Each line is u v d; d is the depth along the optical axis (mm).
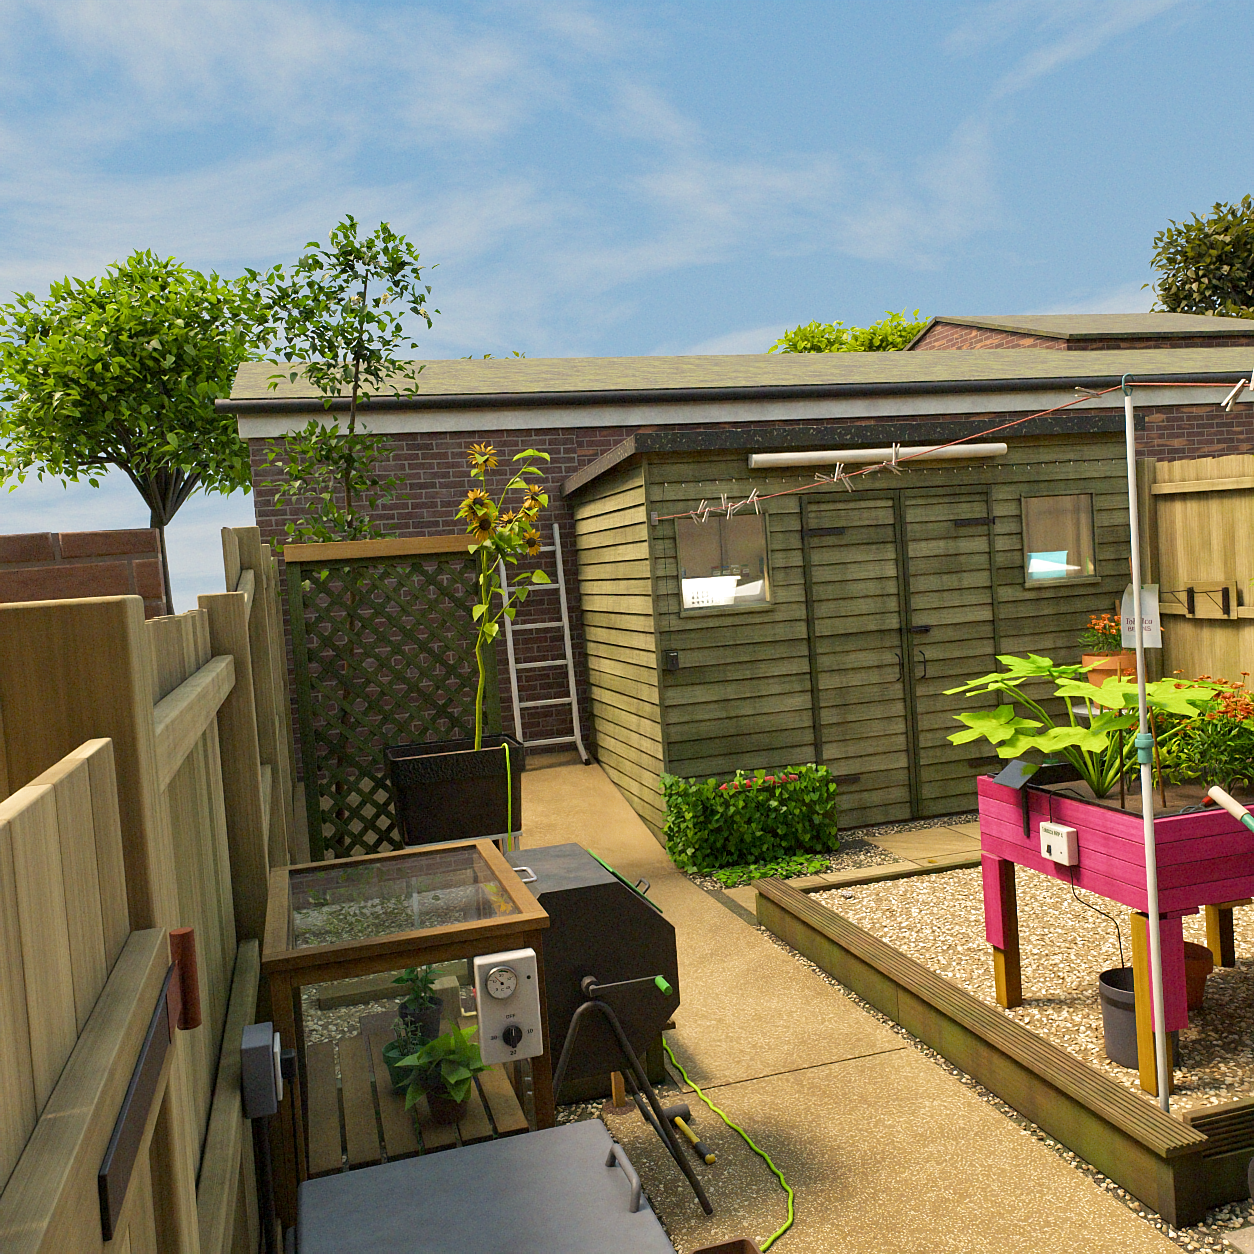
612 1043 3219
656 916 3244
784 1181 3411
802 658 7491
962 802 7849
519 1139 1952
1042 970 4630
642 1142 3716
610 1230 1669
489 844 2679
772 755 7448
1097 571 8081
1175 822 3501
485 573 5955
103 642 829
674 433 7090
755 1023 4592
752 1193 3378
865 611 7592
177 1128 874
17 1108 500
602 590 8385
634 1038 3237
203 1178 1588
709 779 6914
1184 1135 3102
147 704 897
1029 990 4447
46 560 1933
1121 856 3590
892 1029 4461
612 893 3205
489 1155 1907
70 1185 479
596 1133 1954
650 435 7046
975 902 5566
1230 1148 3196
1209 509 7643
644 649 7518
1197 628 7824
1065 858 3784
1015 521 7907
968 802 7862
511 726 9056
